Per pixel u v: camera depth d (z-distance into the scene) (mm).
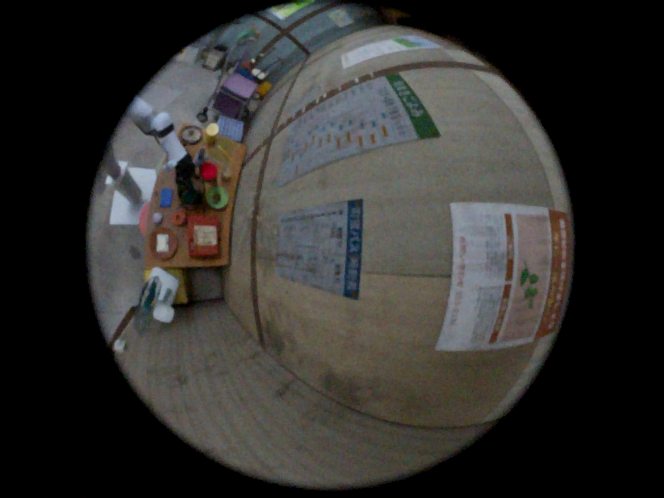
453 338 135
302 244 336
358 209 253
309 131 354
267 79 901
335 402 250
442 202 166
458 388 92
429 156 172
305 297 328
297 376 355
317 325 304
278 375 350
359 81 244
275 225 418
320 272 300
